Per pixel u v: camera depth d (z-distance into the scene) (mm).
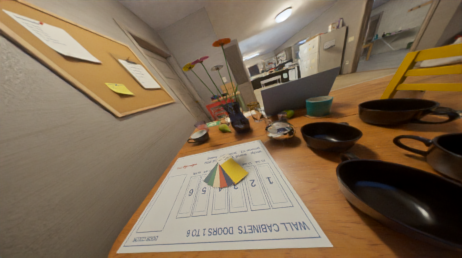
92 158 386
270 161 283
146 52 1207
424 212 127
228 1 1435
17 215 240
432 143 152
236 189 239
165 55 1546
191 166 376
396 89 588
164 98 946
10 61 320
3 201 233
